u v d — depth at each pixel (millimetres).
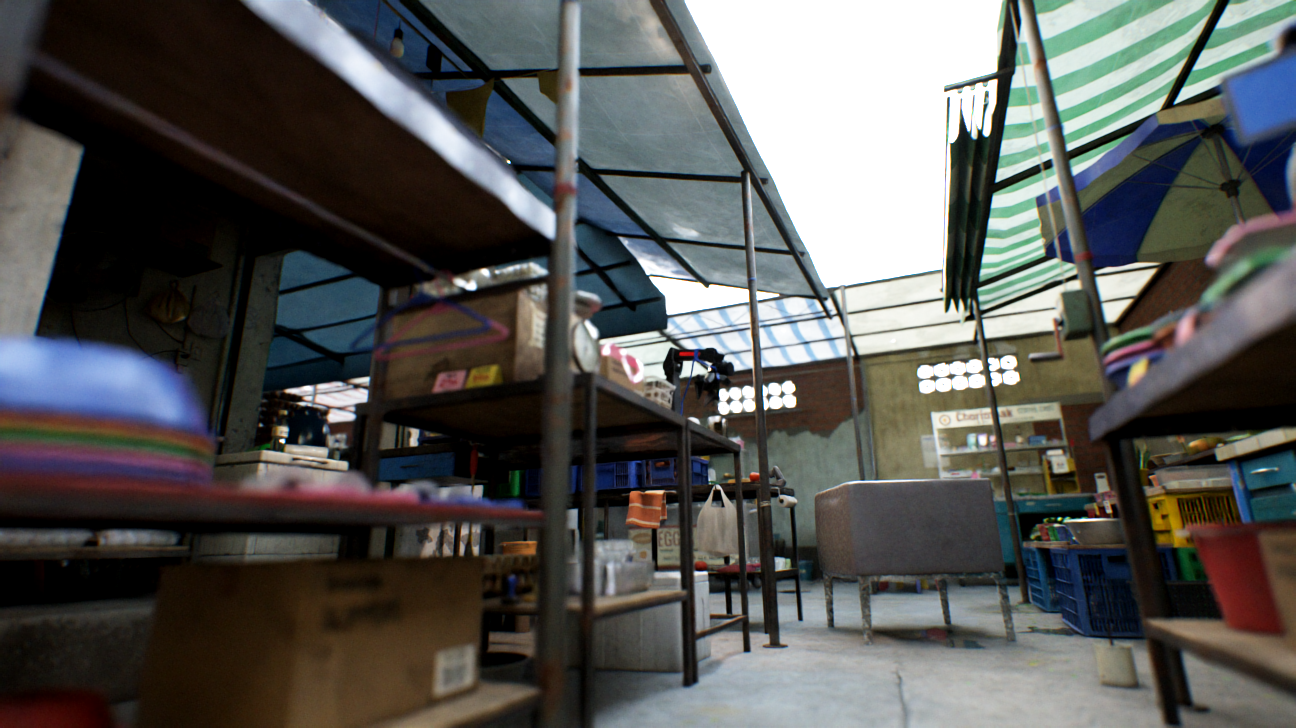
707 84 2755
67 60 1029
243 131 1210
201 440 872
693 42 2578
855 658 2475
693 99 2952
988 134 2802
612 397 1808
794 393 9019
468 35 2895
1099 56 2848
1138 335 1504
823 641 2930
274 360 8052
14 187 1763
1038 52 2208
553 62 2952
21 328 1739
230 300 4643
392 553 3129
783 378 9135
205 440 906
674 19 2405
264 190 1406
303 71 1064
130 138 1223
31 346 760
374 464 1653
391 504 996
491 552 2455
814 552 8392
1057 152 2104
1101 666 1942
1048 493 6490
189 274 4314
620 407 2052
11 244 1742
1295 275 746
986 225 4223
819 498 3490
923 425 8259
